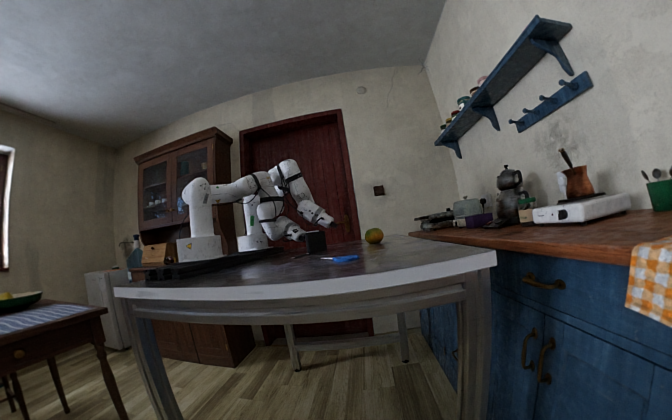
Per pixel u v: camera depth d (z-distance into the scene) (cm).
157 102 167.3
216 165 170.7
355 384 117.1
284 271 47.9
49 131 124.7
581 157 56.9
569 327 28.7
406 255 46.2
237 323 35.9
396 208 180.9
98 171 188.6
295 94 195.8
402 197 181.1
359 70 192.0
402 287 34.1
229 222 181.8
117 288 38.0
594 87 44.0
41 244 115.6
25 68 67.8
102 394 83.3
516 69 71.2
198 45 122.9
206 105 198.9
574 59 47.6
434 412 81.3
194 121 204.4
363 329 191.3
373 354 150.9
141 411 78.9
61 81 92.4
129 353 144.7
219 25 112.0
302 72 184.5
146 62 118.0
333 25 134.0
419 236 141.5
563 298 31.1
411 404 91.0
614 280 20.2
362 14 125.8
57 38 65.3
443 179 179.2
